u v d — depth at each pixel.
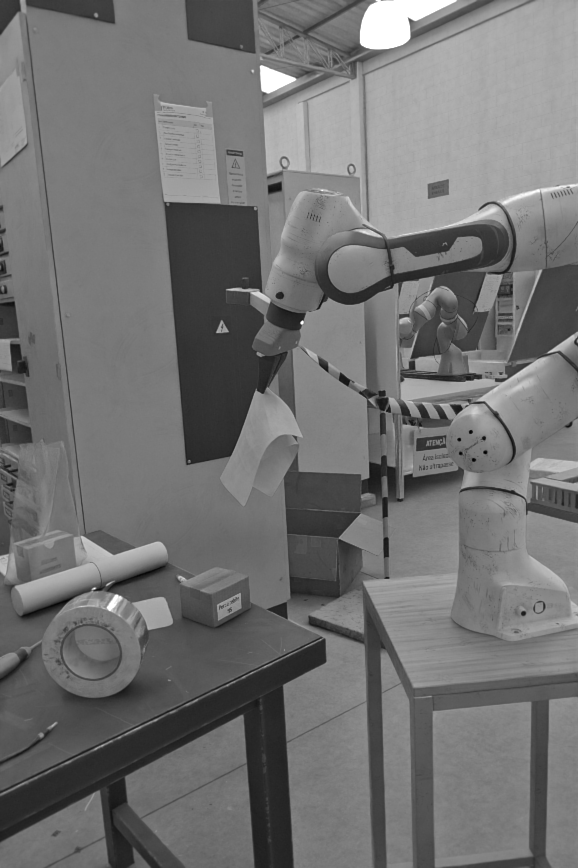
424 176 14.901
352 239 0.916
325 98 17.018
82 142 1.991
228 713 1.027
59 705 0.911
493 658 1.056
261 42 15.642
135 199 2.108
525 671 1.015
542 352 6.434
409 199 15.342
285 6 13.965
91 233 2.039
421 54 14.463
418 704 0.993
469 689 0.996
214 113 2.234
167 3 2.094
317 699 2.383
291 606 3.134
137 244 2.129
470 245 0.900
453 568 3.477
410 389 5.131
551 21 12.093
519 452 1.055
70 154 1.974
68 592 1.232
